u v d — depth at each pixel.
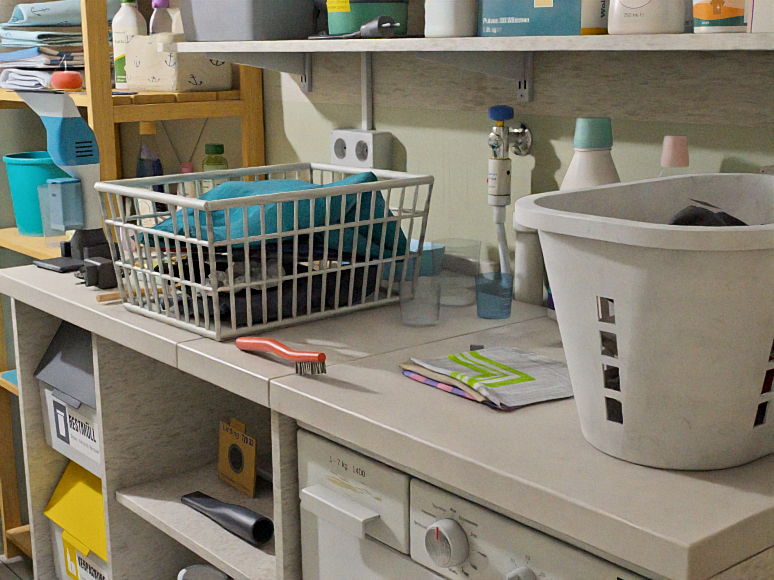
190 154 2.655
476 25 1.620
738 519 0.940
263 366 1.405
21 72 2.563
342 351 1.469
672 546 0.906
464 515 1.172
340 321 1.629
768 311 0.991
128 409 1.853
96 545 1.983
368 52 2.077
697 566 0.901
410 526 1.249
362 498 1.312
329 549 1.391
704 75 1.535
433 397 1.274
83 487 2.095
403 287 1.729
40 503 2.152
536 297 1.780
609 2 1.496
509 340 1.514
